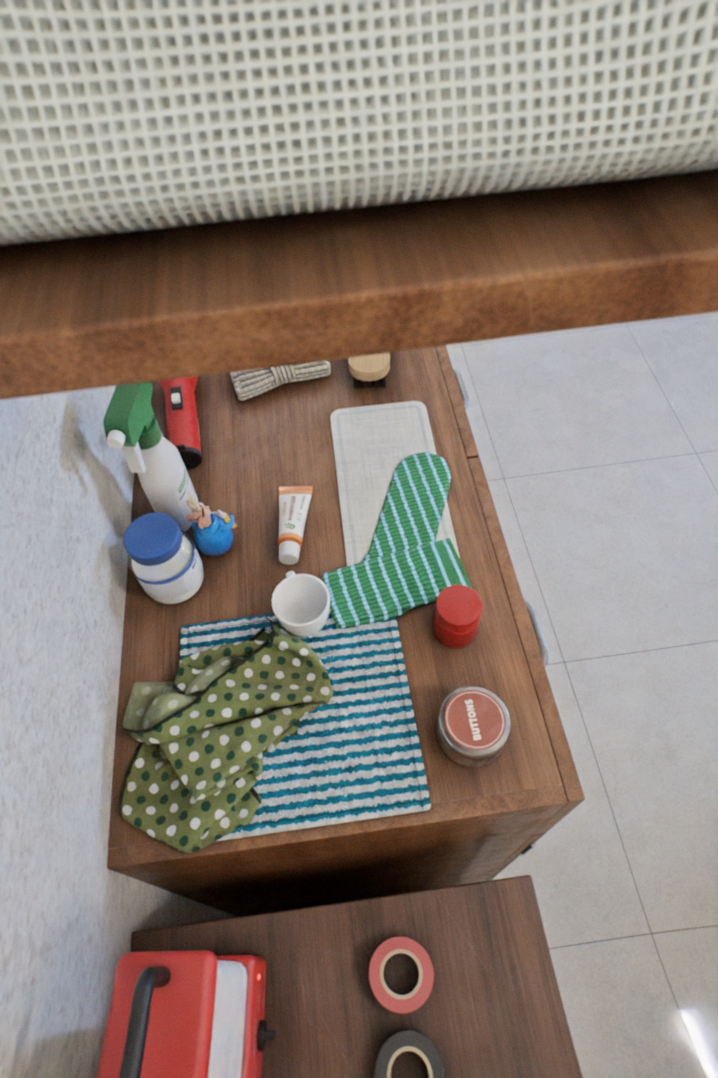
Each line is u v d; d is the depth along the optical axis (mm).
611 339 2312
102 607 718
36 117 127
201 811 638
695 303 160
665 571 1798
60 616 608
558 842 1443
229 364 158
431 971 626
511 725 691
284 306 147
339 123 132
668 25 131
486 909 669
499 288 150
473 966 643
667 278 153
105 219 138
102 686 689
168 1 126
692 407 2119
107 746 681
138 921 700
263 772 674
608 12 127
